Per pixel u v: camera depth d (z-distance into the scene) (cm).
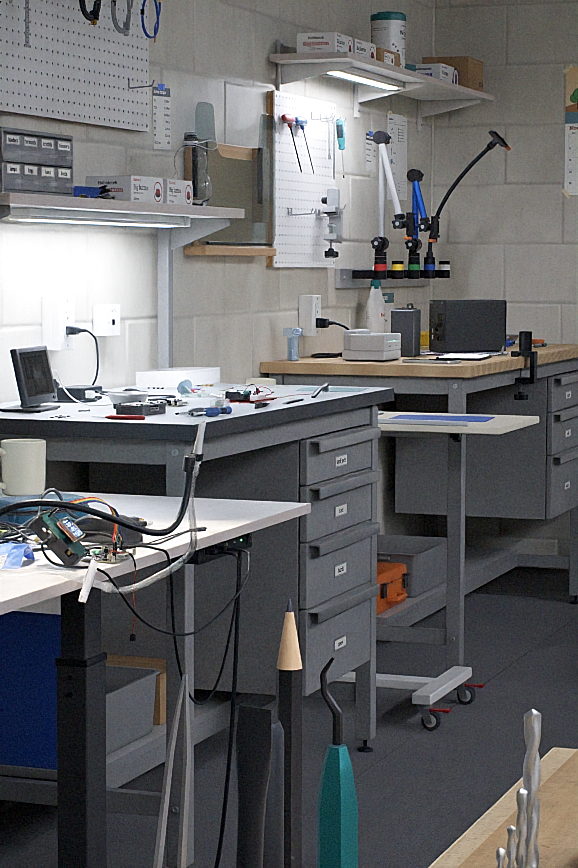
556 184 696.9
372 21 614.9
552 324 700.7
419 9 692.1
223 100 533.0
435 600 607.4
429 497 663.0
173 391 463.8
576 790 105.6
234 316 544.9
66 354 452.8
